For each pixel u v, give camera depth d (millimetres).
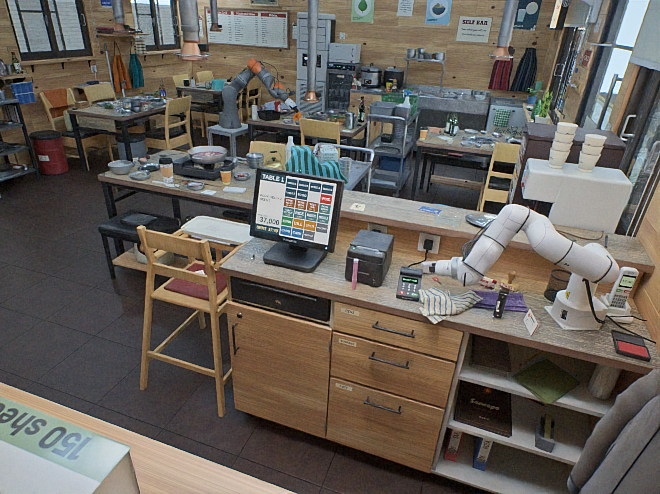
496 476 1806
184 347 2552
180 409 2157
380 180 4646
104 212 4154
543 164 1811
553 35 5641
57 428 117
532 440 1644
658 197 1583
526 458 1888
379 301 1525
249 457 1942
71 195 4483
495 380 1559
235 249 2061
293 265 1672
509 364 1582
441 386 1582
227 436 2032
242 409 2032
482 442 1757
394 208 1837
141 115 4809
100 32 5615
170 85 7132
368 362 1648
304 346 1722
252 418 2129
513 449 1925
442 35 6083
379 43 6398
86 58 5489
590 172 1740
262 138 6857
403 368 1604
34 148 4838
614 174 1731
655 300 1447
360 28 6394
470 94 6243
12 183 4701
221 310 2026
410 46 6278
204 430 2056
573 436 1668
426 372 1577
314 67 4572
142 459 213
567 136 1696
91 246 3562
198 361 2456
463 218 1777
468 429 1675
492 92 6187
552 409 1781
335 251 1834
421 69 6363
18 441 113
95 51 5673
